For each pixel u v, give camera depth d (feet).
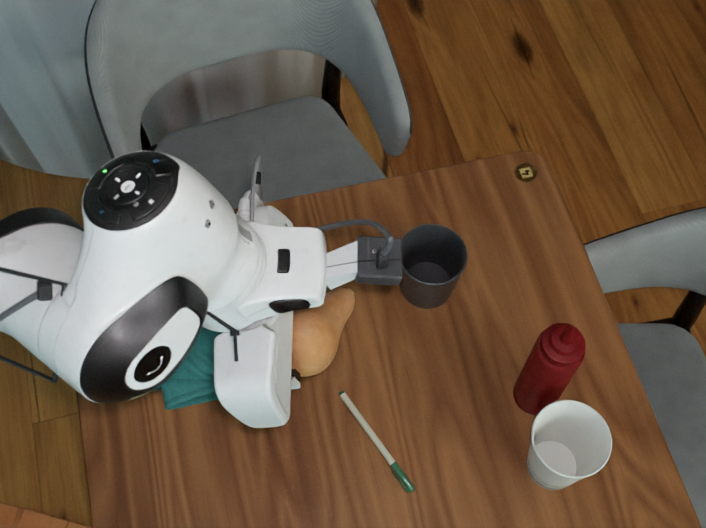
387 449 3.741
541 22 8.051
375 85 4.978
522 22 8.047
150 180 2.096
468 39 7.945
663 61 7.871
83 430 3.755
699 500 4.606
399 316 4.019
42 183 7.184
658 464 3.733
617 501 3.660
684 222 4.356
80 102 6.202
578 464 3.685
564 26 8.034
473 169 4.385
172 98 6.333
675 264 4.546
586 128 7.526
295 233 2.493
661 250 4.455
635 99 7.675
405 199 4.300
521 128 7.514
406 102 4.824
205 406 3.812
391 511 3.625
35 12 5.335
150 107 6.361
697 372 4.926
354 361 3.917
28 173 7.225
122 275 2.091
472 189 4.333
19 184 7.176
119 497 3.631
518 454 3.742
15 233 2.288
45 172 7.200
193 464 3.698
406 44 7.906
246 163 5.498
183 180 2.112
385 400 3.839
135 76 5.010
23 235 2.282
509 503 3.648
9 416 6.303
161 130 6.650
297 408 3.815
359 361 3.918
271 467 3.698
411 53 7.861
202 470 3.687
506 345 3.965
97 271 2.093
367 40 4.943
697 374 4.921
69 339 2.114
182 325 2.199
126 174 2.120
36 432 6.254
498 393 3.862
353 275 2.431
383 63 4.877
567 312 4.043
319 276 2.444
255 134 5.597
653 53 7.910
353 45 5.087
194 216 2.127
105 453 3.712
